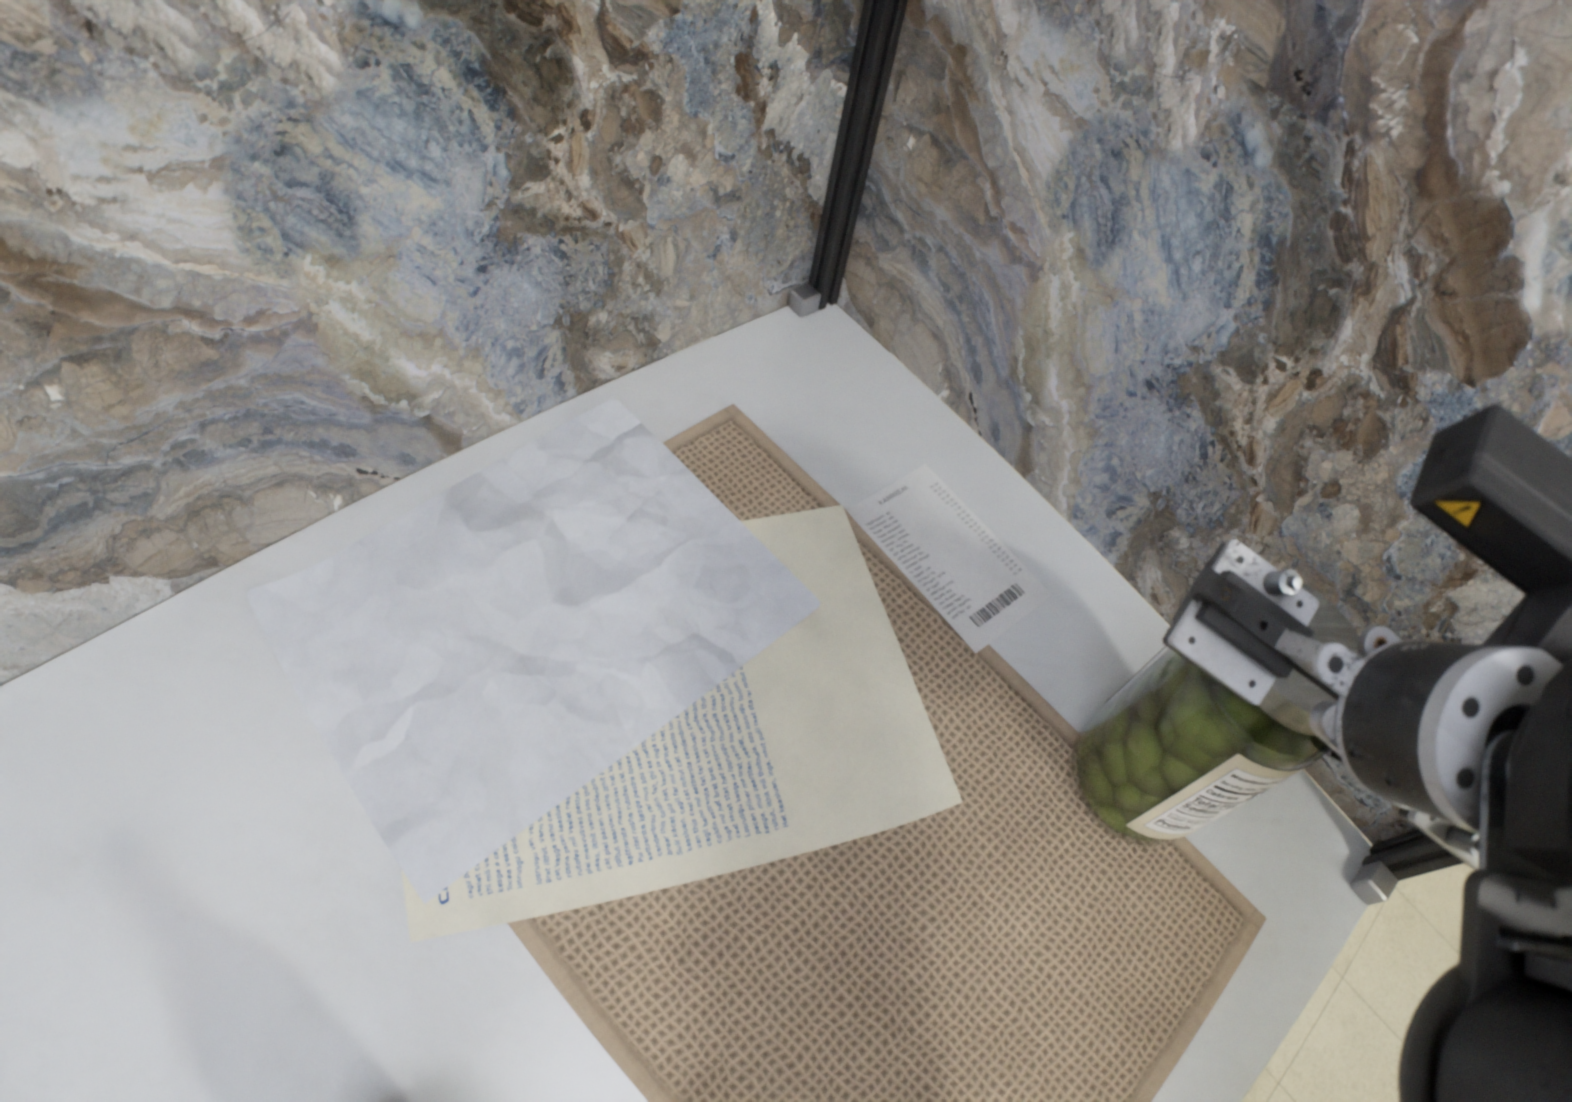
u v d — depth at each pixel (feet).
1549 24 0.738
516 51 1.120
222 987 1.083
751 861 1.316
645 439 1.781
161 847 1.179
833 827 1.365
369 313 1.306
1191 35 1.063
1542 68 0.760
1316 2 0.907
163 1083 0.998
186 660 1.364
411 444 1.602
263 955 1.120
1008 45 1.327
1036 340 1.642
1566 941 0.549
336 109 1.009
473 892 1.225
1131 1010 1.238
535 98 1.205
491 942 1.194
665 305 1.803
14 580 1.159
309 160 1.038
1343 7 0.885
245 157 0.972
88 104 0.802
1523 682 0.611
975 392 1.871
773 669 1.513
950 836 1.381
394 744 1.335
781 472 1.778
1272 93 1.014
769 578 1.621
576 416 1.804
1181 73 1.108
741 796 1.374
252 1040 1.051
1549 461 0.598
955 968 1.255
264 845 1.213
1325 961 1.317
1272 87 1.010
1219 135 1.112
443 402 1.579
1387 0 0.844
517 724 1.388
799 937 1.257
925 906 1.308
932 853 1.361
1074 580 1.732
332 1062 1.055
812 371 1.976
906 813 1.386
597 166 1.391
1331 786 1.495
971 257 1.673
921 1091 1.141
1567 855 0.463
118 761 1.241
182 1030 1.040
